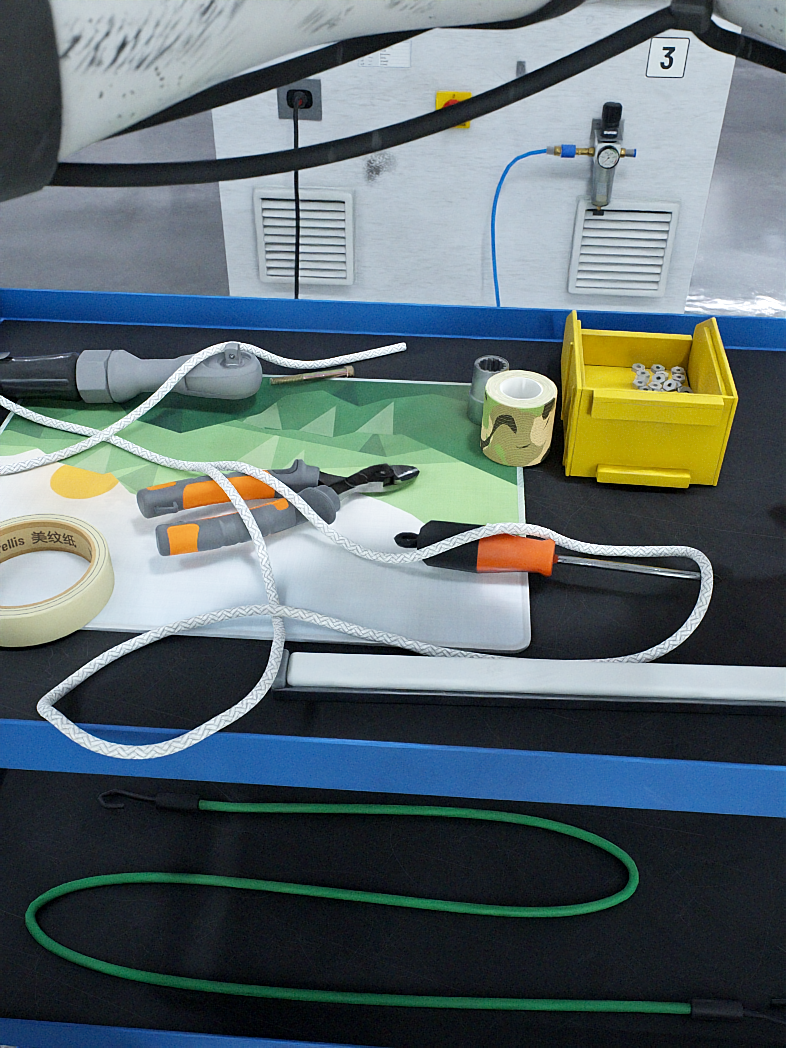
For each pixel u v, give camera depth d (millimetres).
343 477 719
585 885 856
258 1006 776
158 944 814
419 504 711
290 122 1991
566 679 567
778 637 617
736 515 708
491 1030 764
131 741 530
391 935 821
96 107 248
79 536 651
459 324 894
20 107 225
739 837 893
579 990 787
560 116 1948
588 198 2037
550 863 872
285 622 621
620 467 723
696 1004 765
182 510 704
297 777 539
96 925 826
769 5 323
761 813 530
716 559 672
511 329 893
